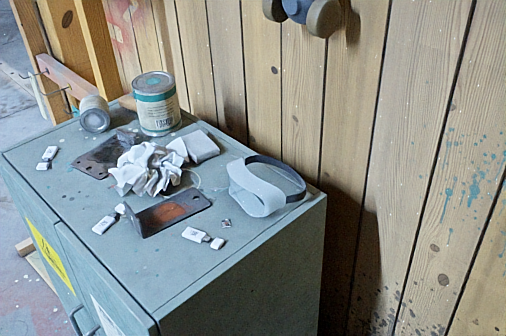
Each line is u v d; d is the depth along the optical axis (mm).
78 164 1147
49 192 1077
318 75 1115
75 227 987
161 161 1089
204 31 1372
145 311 827
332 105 1128
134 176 1048
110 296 895
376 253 1259
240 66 1322
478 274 1037
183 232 950
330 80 1096
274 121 1324
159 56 1632
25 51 3897
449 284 1115
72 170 1136
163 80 1193
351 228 1288
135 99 1192
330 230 1362
